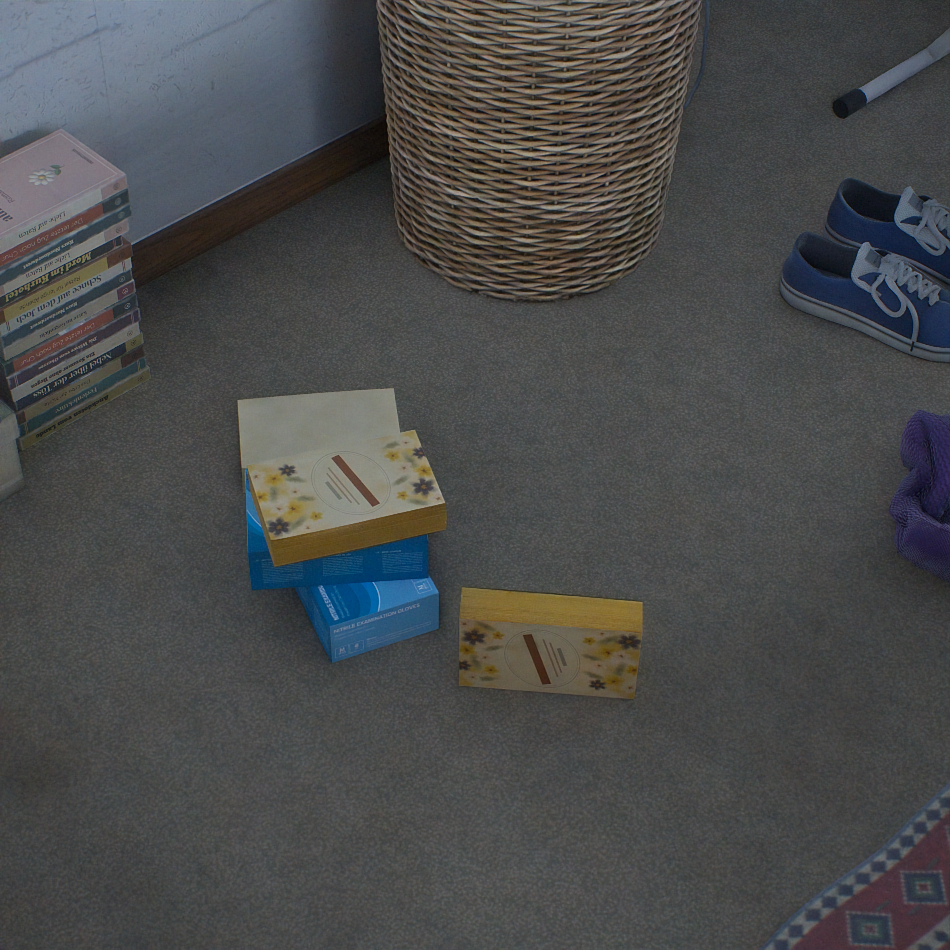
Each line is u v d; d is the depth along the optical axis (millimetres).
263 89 2333
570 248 2284
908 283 2263
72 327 2109
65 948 1711
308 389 2229
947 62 2730
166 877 1765
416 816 1817
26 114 2095
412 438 1957
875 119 2628
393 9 2140
